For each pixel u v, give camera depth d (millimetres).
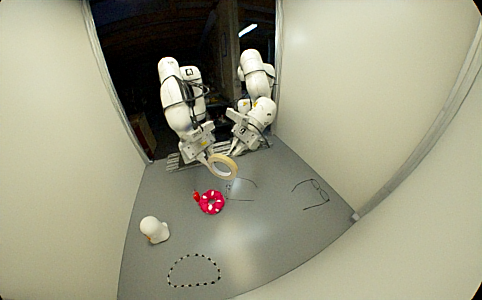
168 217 451
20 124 92
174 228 414
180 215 461
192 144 395
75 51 225
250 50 377
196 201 511
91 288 143
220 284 268
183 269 299
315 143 576
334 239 333
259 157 739
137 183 576
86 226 218
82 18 214
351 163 401
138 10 1157
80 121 274
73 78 236
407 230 54
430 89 125
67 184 199
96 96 355
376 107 271
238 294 245
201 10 1506
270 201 501
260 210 471
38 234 91
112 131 449
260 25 2367
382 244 72
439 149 92
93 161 315
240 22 1368
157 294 227
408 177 180
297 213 442
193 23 1959
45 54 126
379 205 248
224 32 1329
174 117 321
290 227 400
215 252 348
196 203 509
